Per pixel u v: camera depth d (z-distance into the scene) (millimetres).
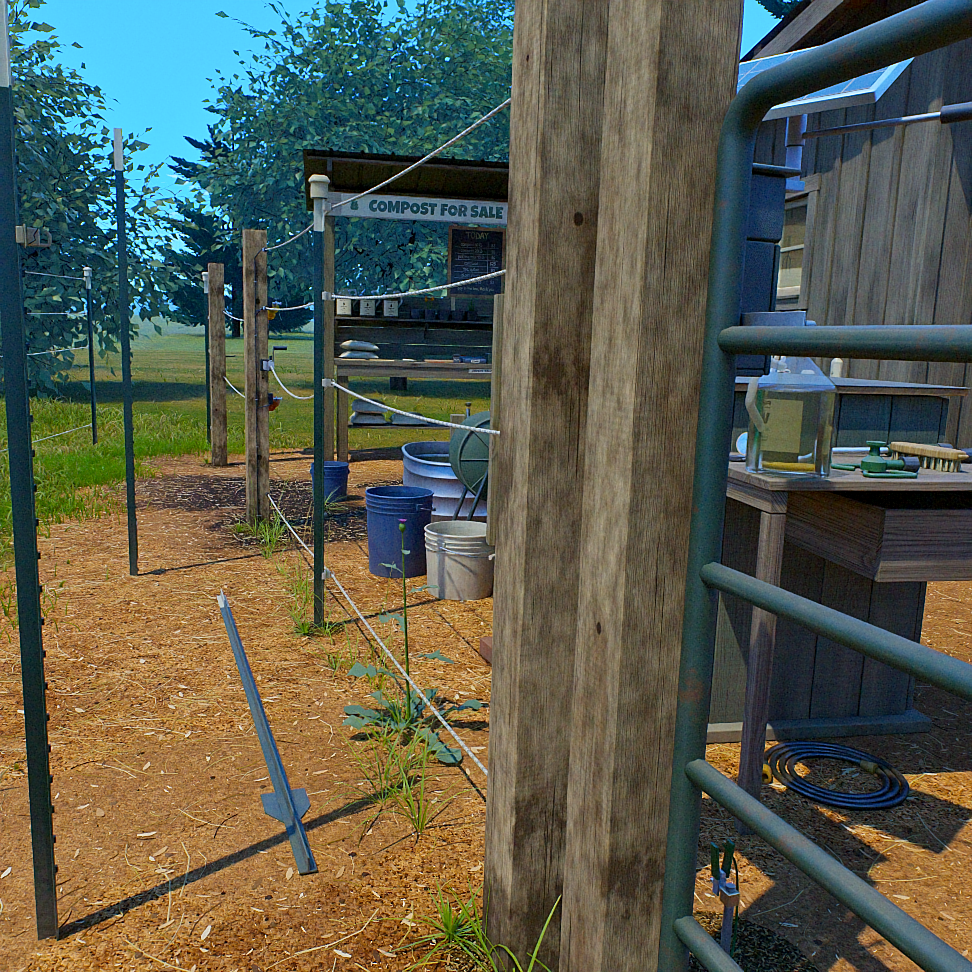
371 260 17188
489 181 7053
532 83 1205
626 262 989
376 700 2514
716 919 1593
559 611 1325
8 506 4806
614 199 1009
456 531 3744
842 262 4908
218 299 6639
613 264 1016
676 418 1008
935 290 4254
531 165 1217
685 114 947
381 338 7770
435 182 7067
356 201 6863
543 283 1226
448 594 3511
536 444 1265
